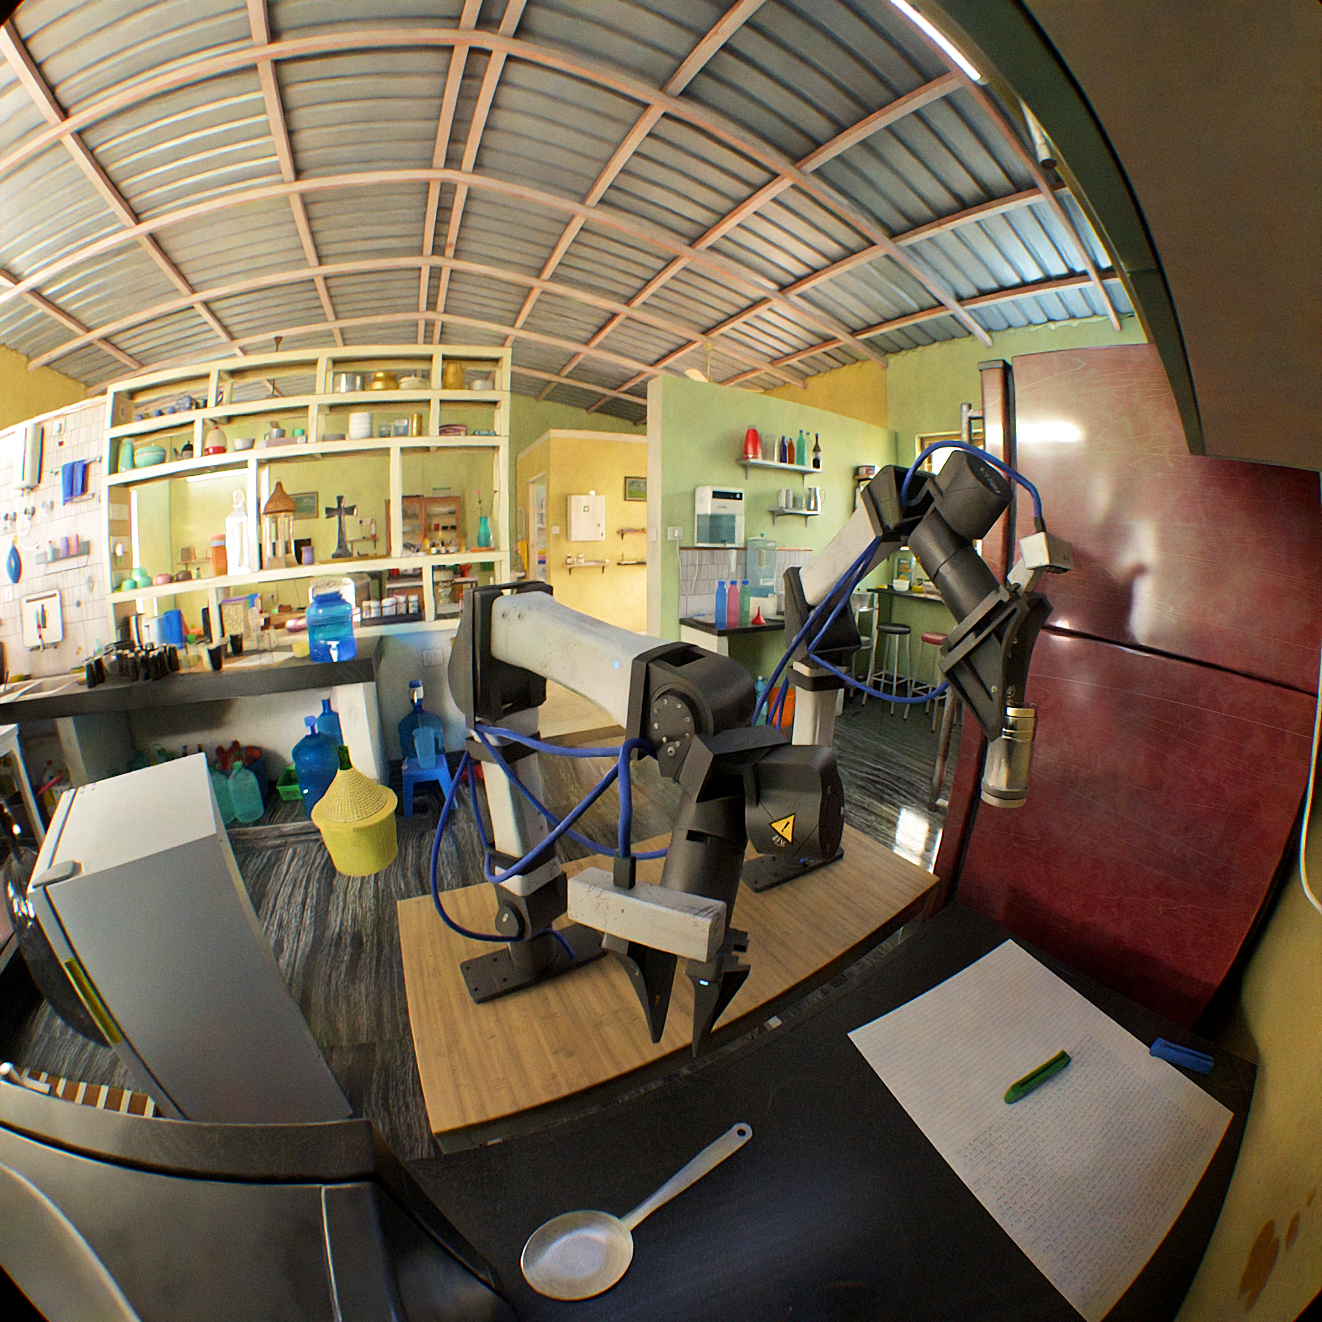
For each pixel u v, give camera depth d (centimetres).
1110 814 51.8
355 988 122.1
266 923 137.1
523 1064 42.6
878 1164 27.9
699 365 557.2
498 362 278.2
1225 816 35.1
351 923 150.7
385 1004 119.3
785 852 31.0
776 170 208.7
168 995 47.9
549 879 53.1
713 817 33.6
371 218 250.8
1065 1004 39.0
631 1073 43.4
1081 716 56.8
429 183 234.2
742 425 352.4
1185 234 7.4
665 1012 33.7
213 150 113.0
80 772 126.0
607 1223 24.2
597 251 336.9
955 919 58.4
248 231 199.7
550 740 337.9
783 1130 33.2
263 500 226.2
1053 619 60.3
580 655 39.2
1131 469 46.0
